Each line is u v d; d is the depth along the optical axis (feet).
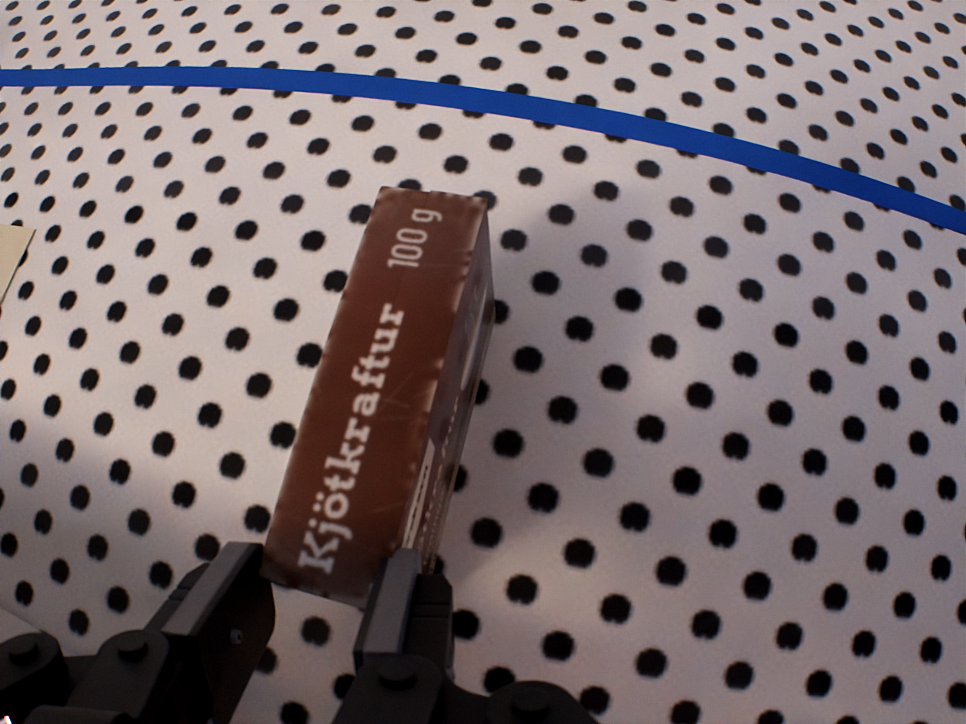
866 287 0.673
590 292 0.684
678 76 0.790
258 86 0.818
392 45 0.830
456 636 0.571
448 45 0.824
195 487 0.630
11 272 0.737
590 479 0.616
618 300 0.679
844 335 0.654
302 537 0.407
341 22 0.856
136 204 0.761
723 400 0.636
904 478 0.595
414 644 0.331
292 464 0.424
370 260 0.475
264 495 0.624
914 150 0.742
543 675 0.555
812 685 0.531
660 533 0.595
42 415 0.665
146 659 0.275
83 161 0.799
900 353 0.643
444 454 0.524
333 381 0.444
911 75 0.795
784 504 0.596
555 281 0.690
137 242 0.740
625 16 0.835
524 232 0.713
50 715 0.205
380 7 0.863
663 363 0.653
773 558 0.579
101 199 0.770
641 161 0.741
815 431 0.619
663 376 0.648
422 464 0.441
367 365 0.446
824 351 0.649
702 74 0.791
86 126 0.825
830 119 0.761
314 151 0.769
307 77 0.817
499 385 0.653
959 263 0.680
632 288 0.684
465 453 0.631
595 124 0.762
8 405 0.672
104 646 0.279
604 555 0.591
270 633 0.422
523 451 0.629
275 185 0.754
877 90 0.782
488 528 0.605
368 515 0.409
